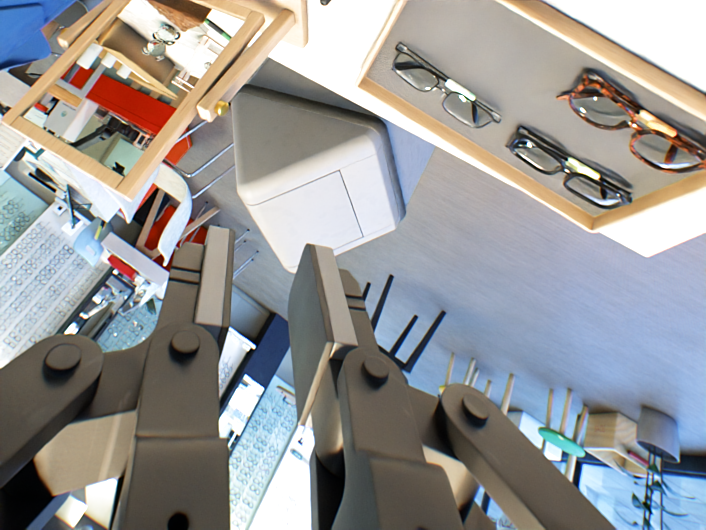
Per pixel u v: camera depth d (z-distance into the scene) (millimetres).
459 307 3005
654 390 2471
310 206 992
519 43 476
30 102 537
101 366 76
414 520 63
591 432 3030
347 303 116
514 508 76
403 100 627
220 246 117
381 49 583
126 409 76
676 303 1888
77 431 73
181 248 118
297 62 703
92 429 74
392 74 604
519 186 598
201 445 64
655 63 426
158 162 492
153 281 3674
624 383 2587
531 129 548
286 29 596
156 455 61
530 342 2834
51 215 5588
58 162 2220
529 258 2202
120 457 78
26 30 1478
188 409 74
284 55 708
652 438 2525
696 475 2709
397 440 79
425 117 622
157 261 4596
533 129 546
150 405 73
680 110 437
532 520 74
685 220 536
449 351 3700
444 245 2532
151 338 84
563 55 459
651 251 599
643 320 2084
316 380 99
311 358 104
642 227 578
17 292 5180
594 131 504
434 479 69
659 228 565
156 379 77
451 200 2195
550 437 2947
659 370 2308
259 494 5425
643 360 2319
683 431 2624
